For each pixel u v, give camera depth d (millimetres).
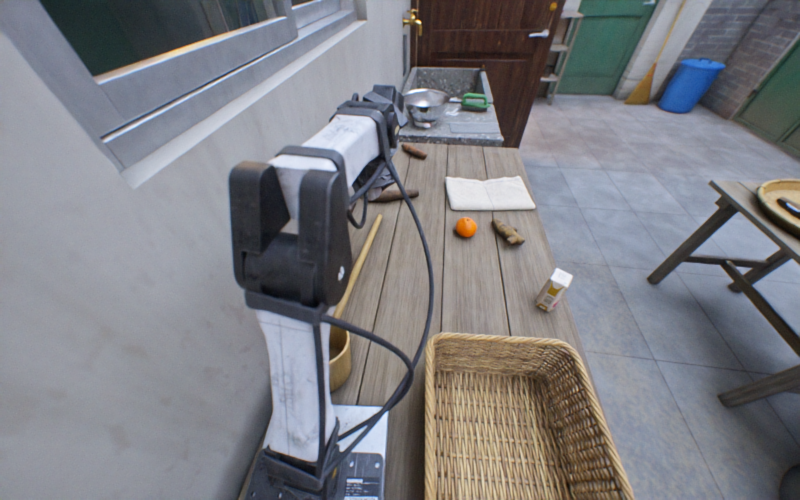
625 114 3451
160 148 313
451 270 729
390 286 697
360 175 554
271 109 456
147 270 277
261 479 419
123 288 256
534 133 3116
